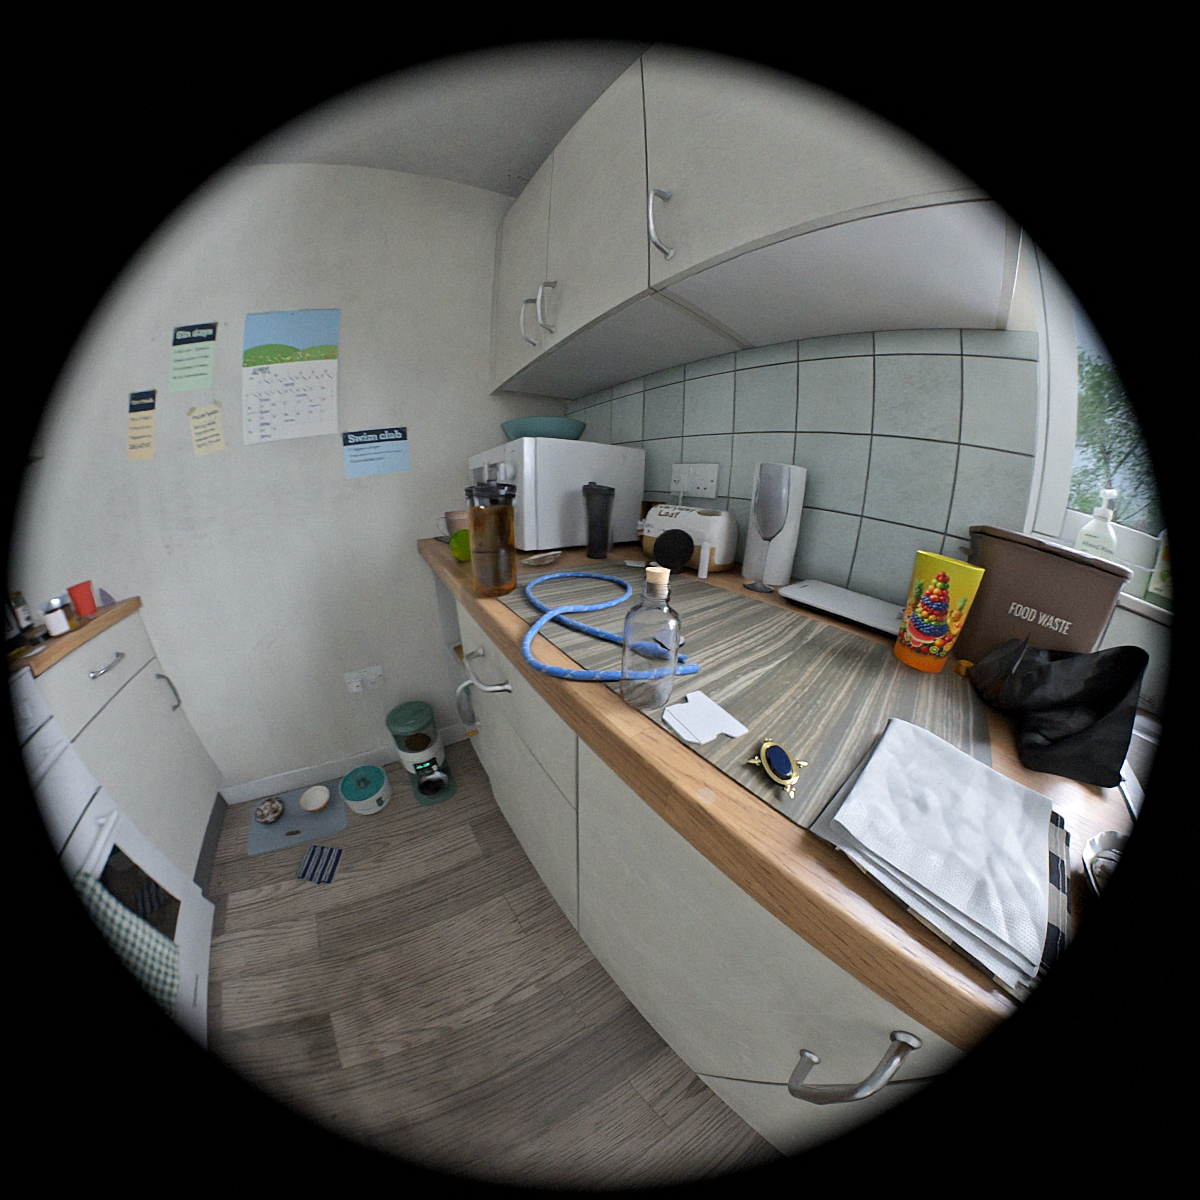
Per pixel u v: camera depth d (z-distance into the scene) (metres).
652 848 0.238
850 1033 0.080
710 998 0.200
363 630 1.012
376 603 1.014
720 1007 0.188
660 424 0.812
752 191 0.195
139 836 0.288
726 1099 0.192
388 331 0.723
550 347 0.634
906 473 0.387
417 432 0.908
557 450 0.680
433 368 0.852
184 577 0.592
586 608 0.404
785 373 0.505
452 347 0.855
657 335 0.551
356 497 0.869
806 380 0.477
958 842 0.086
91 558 0.359
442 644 1.207
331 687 0.990
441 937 0.606
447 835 0.925
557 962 0.581
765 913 0.144
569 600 0.452
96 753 0.256
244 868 0.596
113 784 0.278
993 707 0.188
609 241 0.400
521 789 0.575
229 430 0.562
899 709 0.209
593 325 0.524
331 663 0.970
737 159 0.178
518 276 0.677
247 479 0.646
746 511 0.677
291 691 0.900
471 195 0.608
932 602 0.242
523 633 0.352
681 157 0.224
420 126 0.292
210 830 0.619
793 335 0.446
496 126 0.349
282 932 0.474
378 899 0.667
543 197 0.490
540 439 0.649
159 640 0.567
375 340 0.714
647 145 0.244
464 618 0.645
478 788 1.133
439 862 0.826
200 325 0.375
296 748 0.949
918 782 0.127
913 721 0.192
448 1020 0.405
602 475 0.767
